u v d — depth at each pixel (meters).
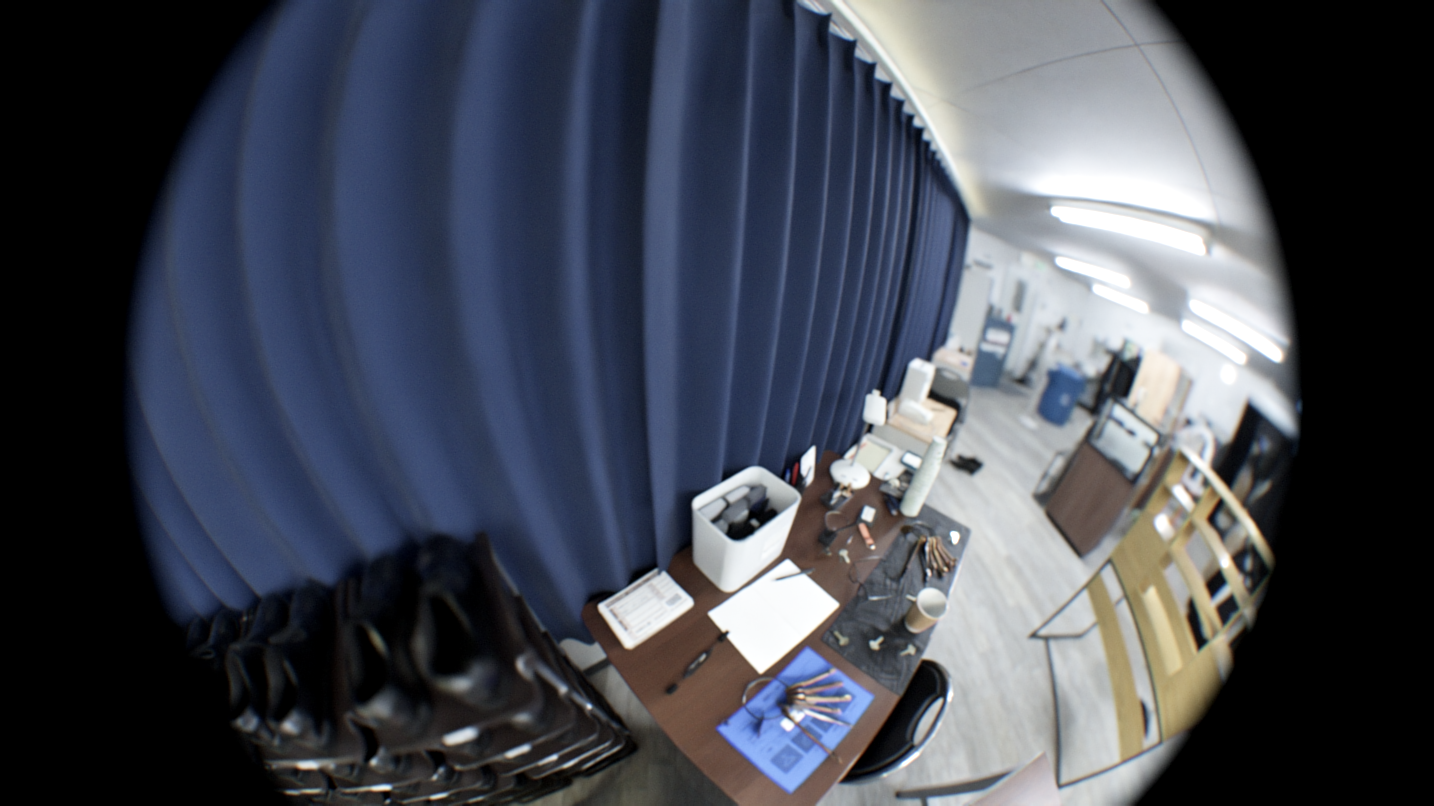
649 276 0.494
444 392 0.397
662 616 0.721
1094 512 1.227
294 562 0.198
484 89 0.237
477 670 0.205
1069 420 3.338
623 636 0.658
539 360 0.486
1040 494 1.995
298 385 0.200
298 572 0.206
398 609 0.256
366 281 0.241
